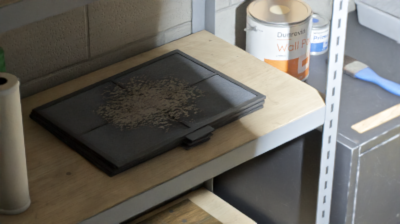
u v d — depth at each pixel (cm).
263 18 237.4
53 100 211.3
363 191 230.9
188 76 220.4
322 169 222.4
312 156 232.2
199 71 222.2
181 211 256.6
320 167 227.8
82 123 204.5
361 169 226.7
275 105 214.2
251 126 207.4
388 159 232.3
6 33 207.6
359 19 270.1
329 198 228.7
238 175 256.4
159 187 191.0
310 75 247.9
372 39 263.6
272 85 221.1
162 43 236.9
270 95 217.6
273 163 244.0
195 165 195.8
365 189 231.1
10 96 171.3
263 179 249.1
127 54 231.2
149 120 205.6
